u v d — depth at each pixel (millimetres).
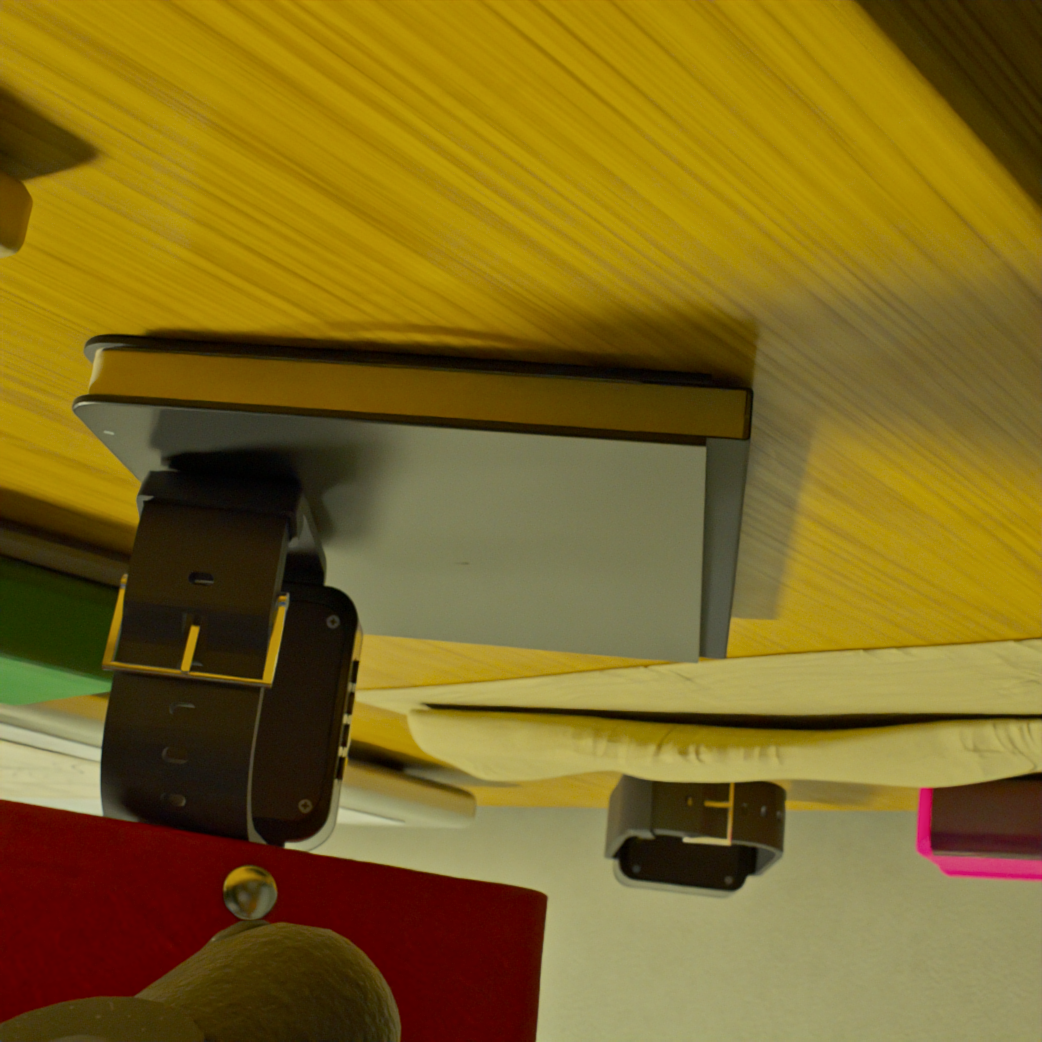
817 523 307
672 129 180
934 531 304
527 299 227
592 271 216
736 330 229
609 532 288
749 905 706
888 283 209
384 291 230
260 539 269
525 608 348
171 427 260
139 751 261
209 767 261
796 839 702
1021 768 467
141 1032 141
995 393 239
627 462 252
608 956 743
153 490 273
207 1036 142
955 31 169
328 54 173
